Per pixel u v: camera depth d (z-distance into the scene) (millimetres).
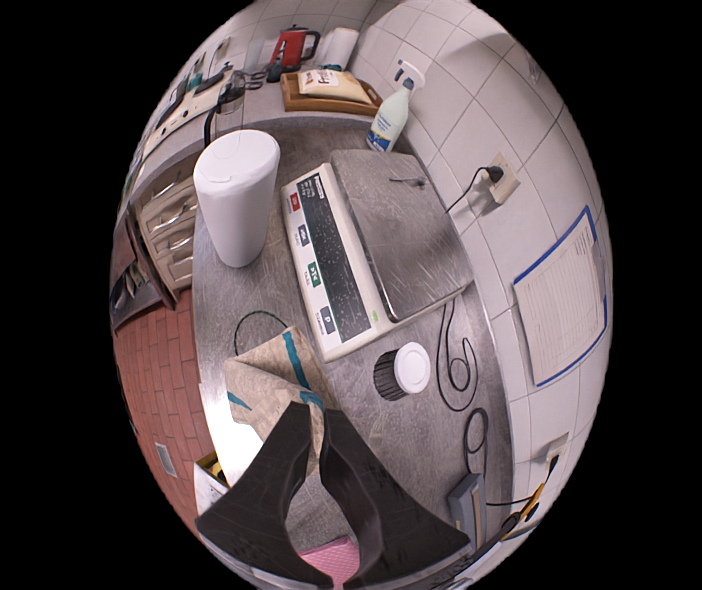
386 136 542
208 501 355
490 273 469
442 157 530
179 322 904
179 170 406
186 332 915
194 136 354
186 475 557
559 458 170
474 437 416
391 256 342
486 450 410
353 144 577
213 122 395
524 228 355
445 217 443
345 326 335
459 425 412
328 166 399
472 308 508
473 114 390
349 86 557
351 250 358
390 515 51
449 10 205
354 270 353
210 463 541
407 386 301
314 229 371
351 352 345
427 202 433
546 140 215
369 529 51
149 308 773
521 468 347
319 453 82
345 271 353
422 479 340
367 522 54
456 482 359
